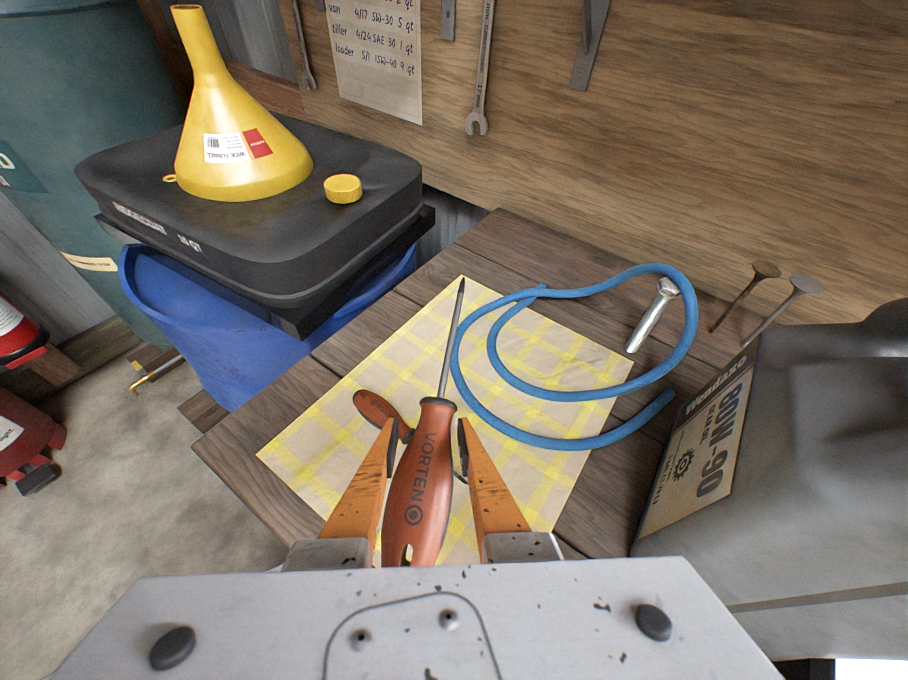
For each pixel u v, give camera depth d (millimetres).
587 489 344
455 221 861
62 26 596
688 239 519
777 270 406
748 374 269
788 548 181
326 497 326
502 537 96
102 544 1015
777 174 421
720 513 210
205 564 999
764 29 361
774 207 441
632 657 61
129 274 547
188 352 546
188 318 508
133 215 468
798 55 358
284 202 500
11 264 1085
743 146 423
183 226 426
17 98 610
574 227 611
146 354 1330
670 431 389
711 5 372
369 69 658
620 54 438
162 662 56
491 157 623
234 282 450
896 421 163
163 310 515
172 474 1148
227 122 473
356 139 610
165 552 1012
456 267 548
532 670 59
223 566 999
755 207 452
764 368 251
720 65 394
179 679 56
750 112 403
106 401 1296
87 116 670
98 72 654
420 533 138
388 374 415
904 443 142
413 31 569
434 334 458
